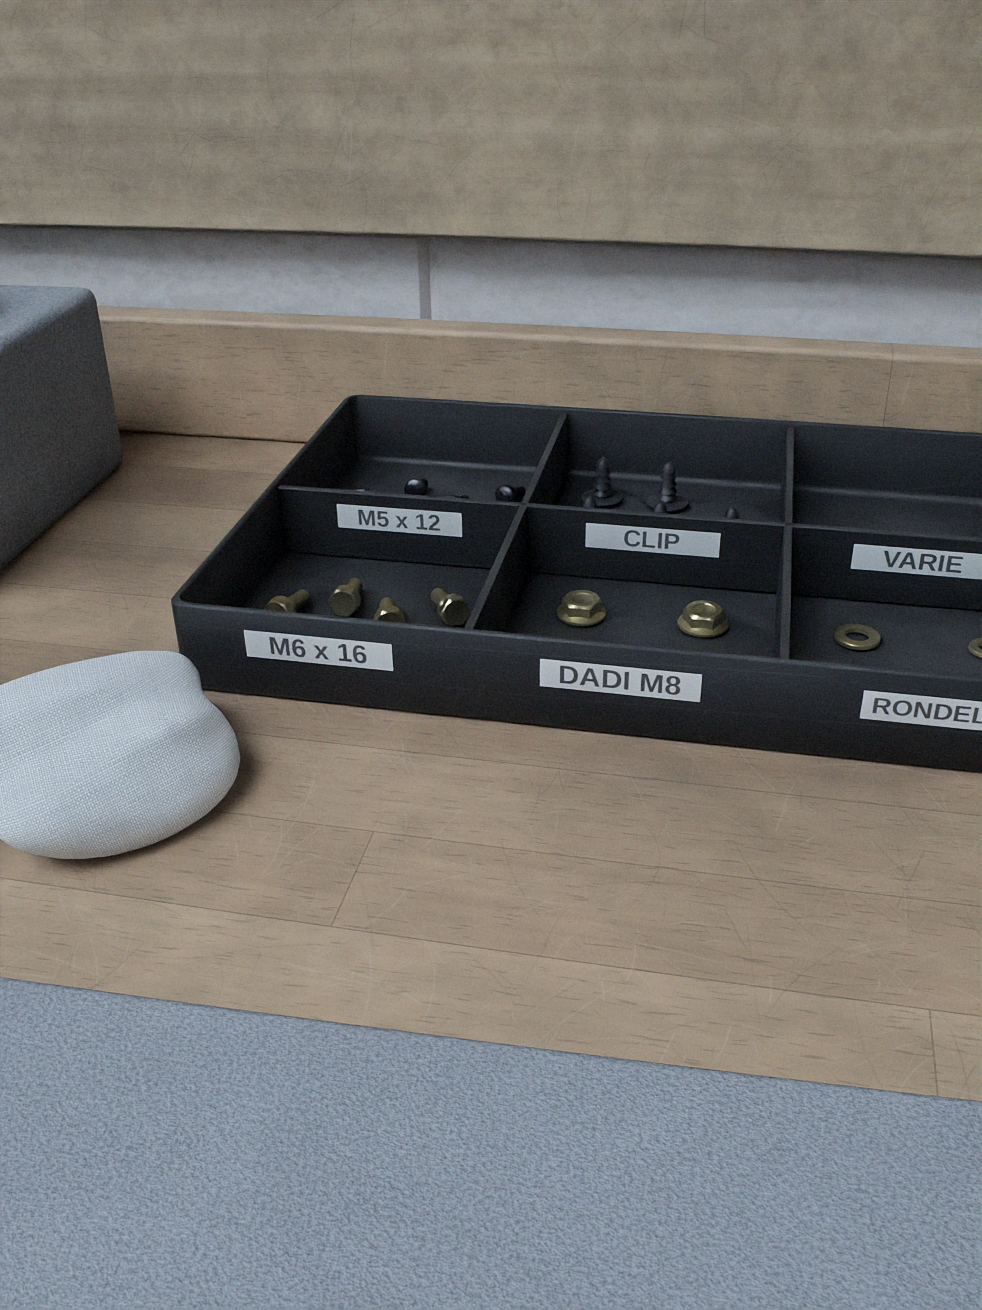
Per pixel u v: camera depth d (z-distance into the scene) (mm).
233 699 430
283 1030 293
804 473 555
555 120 525
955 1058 295
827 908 339
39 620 479
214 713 381
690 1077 280
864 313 554
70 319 540
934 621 460
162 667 387
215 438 631
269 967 324
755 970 320
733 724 396
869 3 479
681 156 522
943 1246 243
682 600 477
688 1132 267
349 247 588
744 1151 263
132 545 531
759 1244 245
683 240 540
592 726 407
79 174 581
